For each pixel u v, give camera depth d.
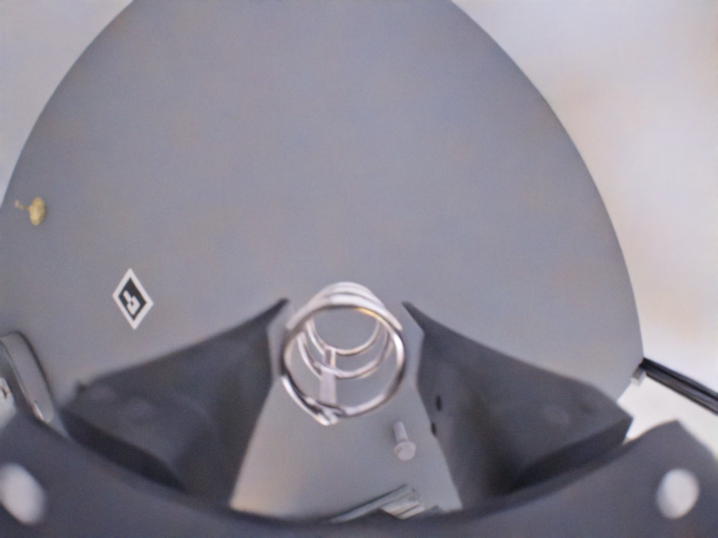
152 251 0.295
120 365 0.310
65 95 0.237
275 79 0.280
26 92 0.149
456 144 0.302
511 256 0.321
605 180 0.292
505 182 0.310
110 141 0.269
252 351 0.058
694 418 0.329
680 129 0.120
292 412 0.330
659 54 0.087
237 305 0.310
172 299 0.304
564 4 0.143
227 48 0.267
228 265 0.304
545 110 0.300
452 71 0.289
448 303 0.323
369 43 0.280
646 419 0.668
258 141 0.289
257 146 0.290
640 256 0.293
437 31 0.280
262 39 0.270
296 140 0.292
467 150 0.303
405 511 0.325
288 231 0.304
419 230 0.311
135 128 0.271
